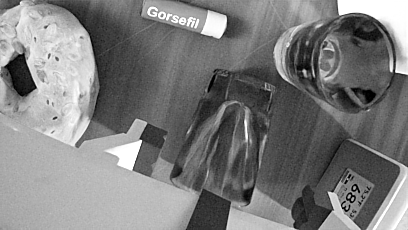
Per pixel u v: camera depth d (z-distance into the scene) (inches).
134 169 5.38
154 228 3.24
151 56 8.25
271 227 3.93
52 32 6.58
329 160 9.92
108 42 7.96
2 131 3.46
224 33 8.51
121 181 3.63
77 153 3.75
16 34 6.66
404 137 10.44
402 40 6.82
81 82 6.93
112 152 4.67
